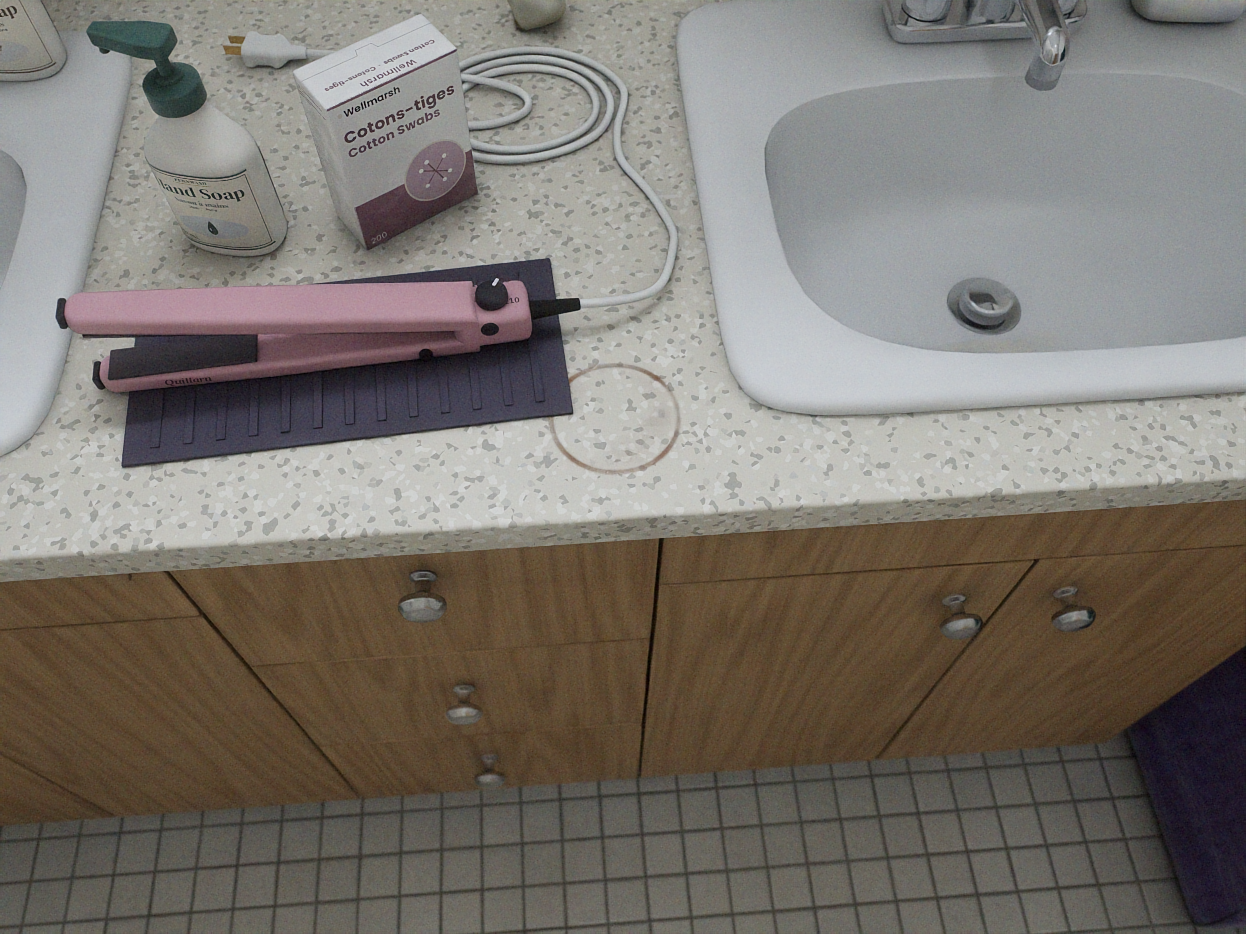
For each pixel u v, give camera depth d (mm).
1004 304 862
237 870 1338
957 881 1333
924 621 903
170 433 655
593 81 823
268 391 672
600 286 720
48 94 800
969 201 913
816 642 928
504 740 1114
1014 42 833
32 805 1196
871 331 864
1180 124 847
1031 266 902
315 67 648
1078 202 915
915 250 908
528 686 972
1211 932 1302
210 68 834
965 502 644
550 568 756
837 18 847
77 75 811
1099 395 666
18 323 688
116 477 642
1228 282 842
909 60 822
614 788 1391
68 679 871
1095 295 884
